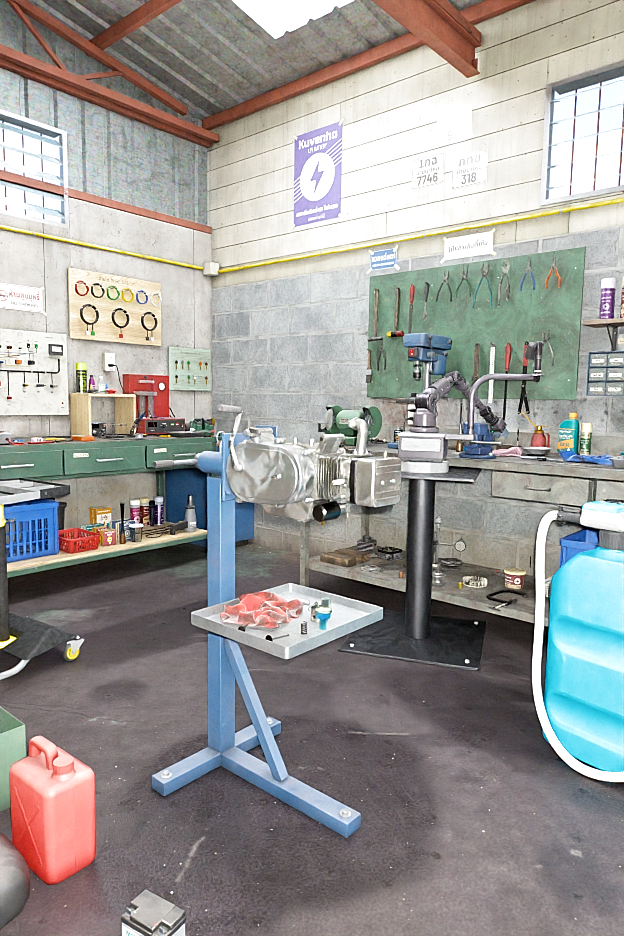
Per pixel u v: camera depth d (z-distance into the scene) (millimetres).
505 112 3475
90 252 4309
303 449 1634
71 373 4283
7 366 3934
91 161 4316
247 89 4516
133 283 4545
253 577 4072
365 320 4166
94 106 4299
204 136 4836
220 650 1938
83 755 2027
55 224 4117
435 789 1877
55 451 3536
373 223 4083
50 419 4201
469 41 3460
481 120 3566
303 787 1810
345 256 4246
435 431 2921
